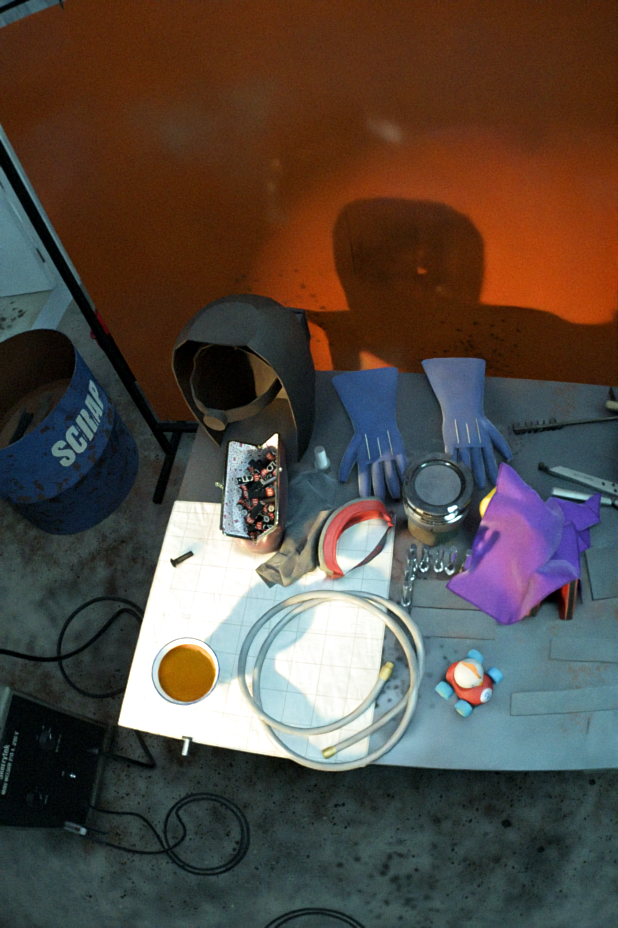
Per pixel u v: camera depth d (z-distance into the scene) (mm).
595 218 1044
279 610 1004
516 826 1394
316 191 1181
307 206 1220
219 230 1329
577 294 1249
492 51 775
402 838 1460
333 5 762
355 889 1401
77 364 1868
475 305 1381
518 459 1068
